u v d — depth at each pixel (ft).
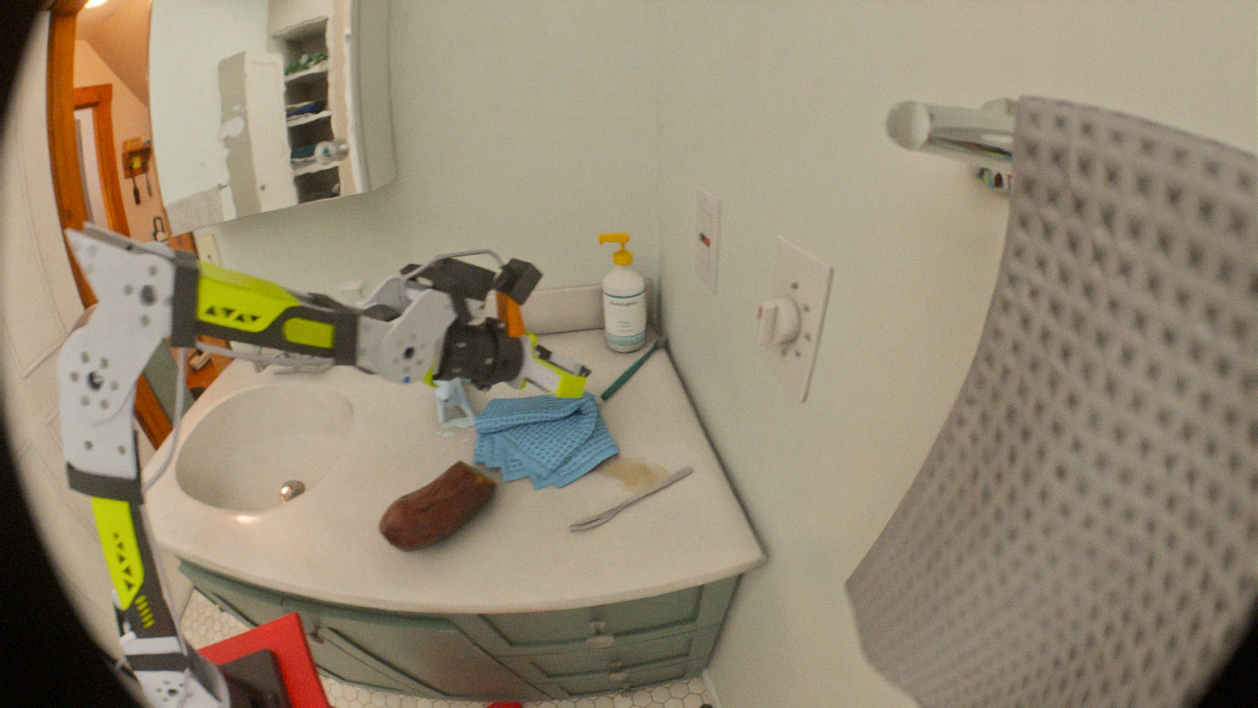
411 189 1.958
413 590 0.872
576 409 1.592
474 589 0.934
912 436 0.595
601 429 1.621
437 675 1.416
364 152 1.493
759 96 1.036
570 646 1.334
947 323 0.524
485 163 2.031
